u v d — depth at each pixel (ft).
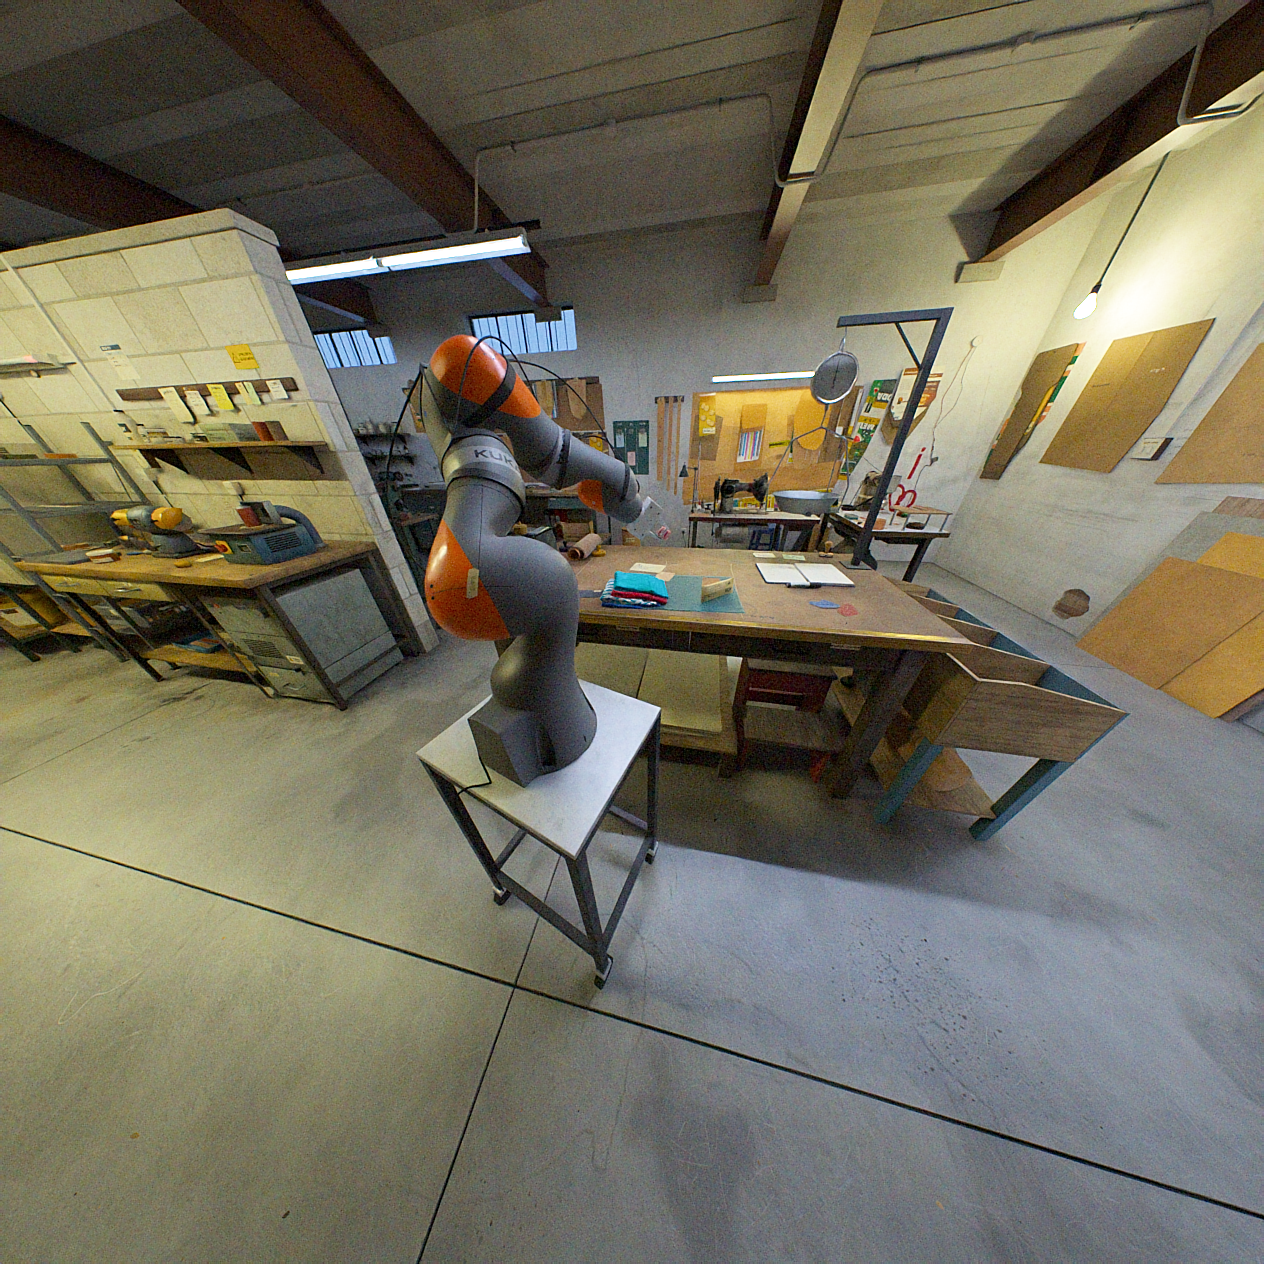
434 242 7.284
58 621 8.179
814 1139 2.276
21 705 6.390
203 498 6.643
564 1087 2.477
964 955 3.076
